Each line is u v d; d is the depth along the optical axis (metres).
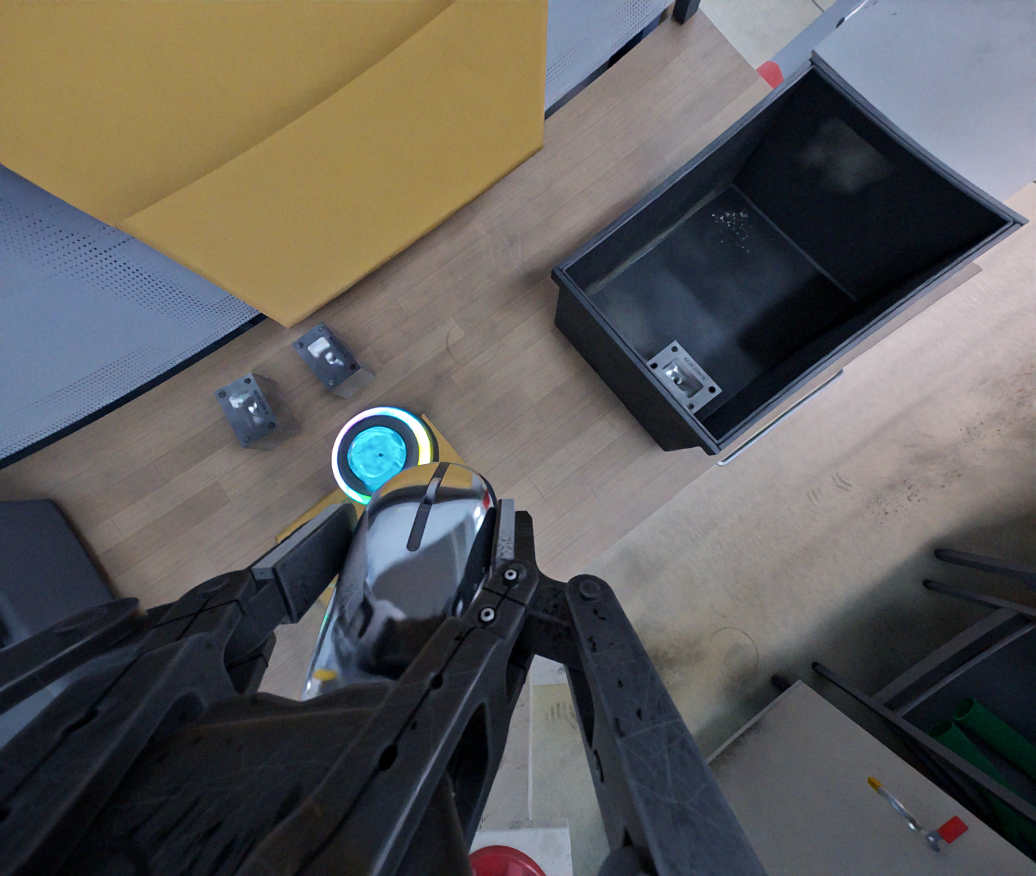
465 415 0.449
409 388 0.457
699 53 0.508
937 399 1.295
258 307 0.305
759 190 0.454
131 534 0.443
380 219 0.308
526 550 0.089
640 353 0.448
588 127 0.501
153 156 0.200
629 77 0.509
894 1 0.493
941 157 0.463
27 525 0.416
